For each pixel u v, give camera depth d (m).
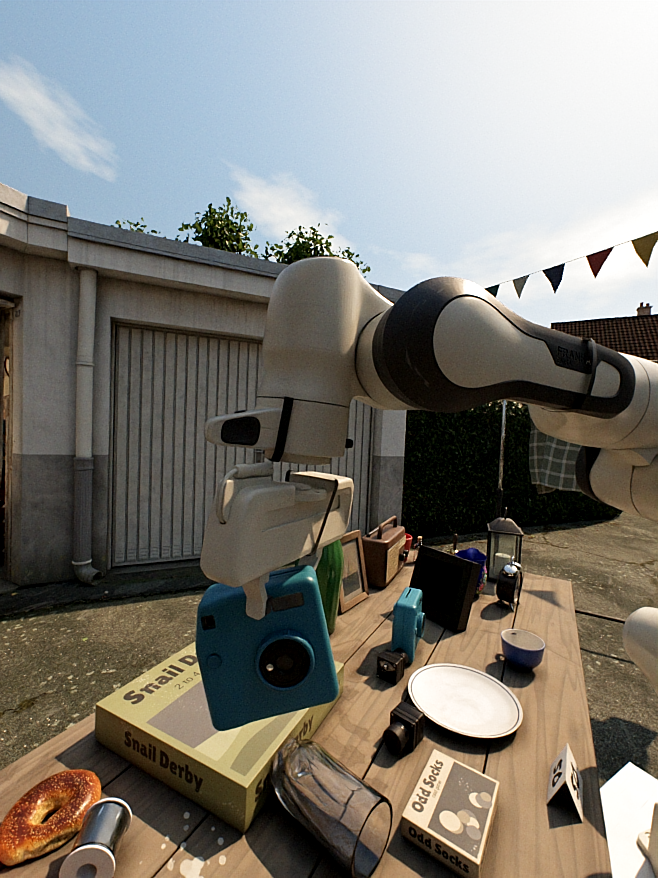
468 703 0.734
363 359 0.347
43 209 2.617
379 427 4.167
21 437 2.831
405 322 0.279
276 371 0.346
